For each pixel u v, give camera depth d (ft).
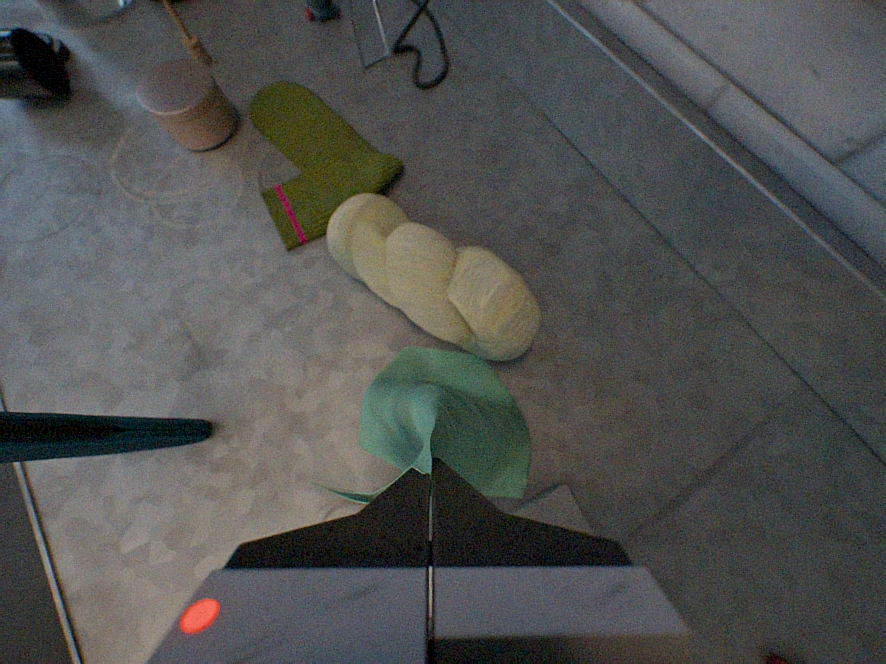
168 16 1.506
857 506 0.957
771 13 0.754
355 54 1.450
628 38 1.027
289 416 1.012
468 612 0.171
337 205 1.163
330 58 1.442
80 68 1.409
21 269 1.141
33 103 1.352
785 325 1.013
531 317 0.862
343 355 1.068
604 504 0.952
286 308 1.111
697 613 0.879
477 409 0.665
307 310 1.110
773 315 1.027
